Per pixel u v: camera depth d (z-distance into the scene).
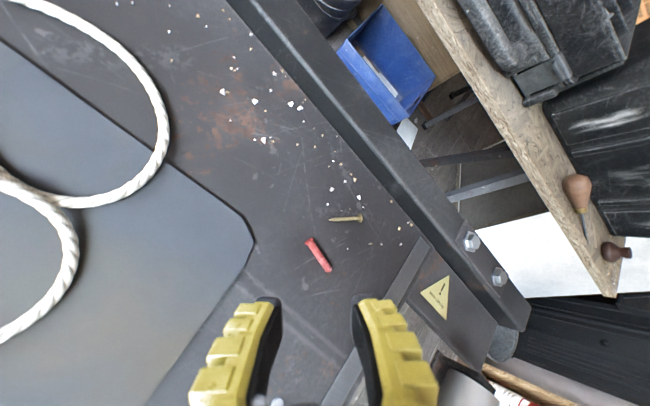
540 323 1.312
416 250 0.252
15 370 0.123
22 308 0.126
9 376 0.121
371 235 0.231
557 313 1.285
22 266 0.127
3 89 0.131
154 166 0.152
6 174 0.125
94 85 0.151
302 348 0.191
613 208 0.479
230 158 0.182
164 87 0.168
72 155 0.141
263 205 0.189
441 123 1.507
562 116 0.421
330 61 0.204
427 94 1.466
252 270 0.180
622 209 0.470
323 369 0.196
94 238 0.141
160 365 0.148
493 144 1.378
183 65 0.174
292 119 0.207
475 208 1.192
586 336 1.155
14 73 0.134
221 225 0.171
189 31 0.179
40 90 0.137
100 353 0.137
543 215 0.923
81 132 0.143
